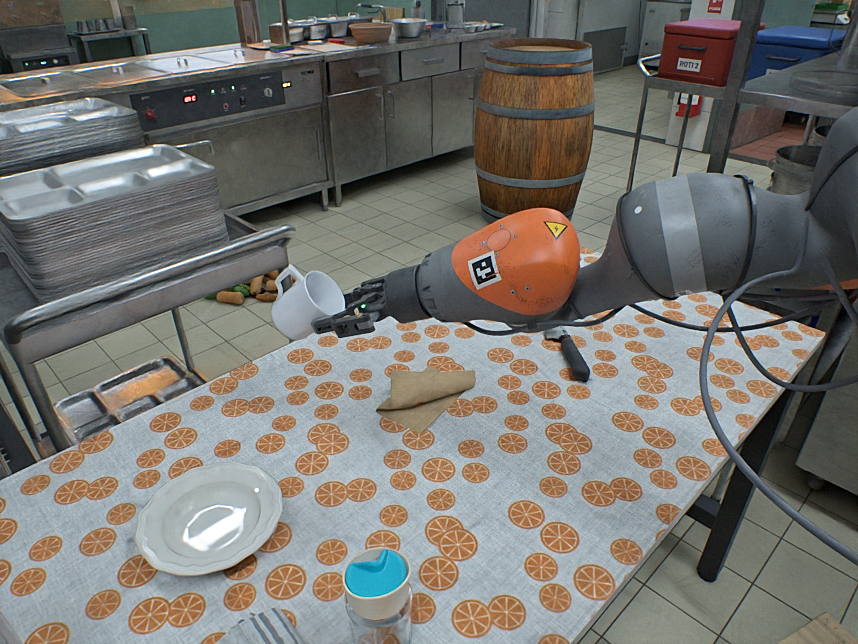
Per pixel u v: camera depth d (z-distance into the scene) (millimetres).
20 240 964
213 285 1142
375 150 3765
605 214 3650
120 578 720
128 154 1252
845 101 1493
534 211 727
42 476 862
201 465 879
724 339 1143
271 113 3204
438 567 731
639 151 4750
